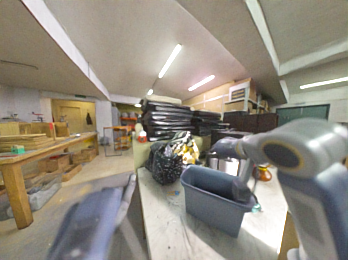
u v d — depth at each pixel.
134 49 1.571
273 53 1.375
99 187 1.303
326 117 2.922
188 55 1.707
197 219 0.262
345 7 0.793
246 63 1.393
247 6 0.711
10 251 0.557
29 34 0.883
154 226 0.242
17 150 0.719
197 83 2.916
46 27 0.871
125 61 1.888
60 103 4.053
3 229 0.680
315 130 0.087
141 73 2.363
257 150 0.141
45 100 2.961
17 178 0.691
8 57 1.303
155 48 1.551
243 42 1.026
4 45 1.078
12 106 2.409
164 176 0.414
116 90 3.616
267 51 1.157
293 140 0.088
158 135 0.713
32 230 0.709
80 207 0.114
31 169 1.686
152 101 0.675
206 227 0.240
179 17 1.067
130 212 0.946
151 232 0.227
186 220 0.259
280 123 4.023
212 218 0.234
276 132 0.105
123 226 0.807
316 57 1.354
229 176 0.292
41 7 0.794
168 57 1.770
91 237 0.091
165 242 0.207
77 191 1.203
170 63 1.952
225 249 0.194
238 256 0.181
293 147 0.089
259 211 0.278
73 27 1.150
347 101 2.515
